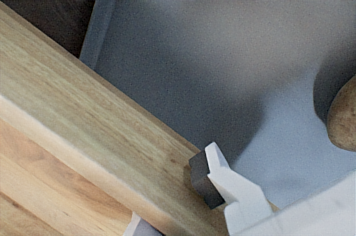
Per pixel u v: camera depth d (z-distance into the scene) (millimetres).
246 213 64
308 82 193
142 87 272
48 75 99
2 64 89
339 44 179
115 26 272
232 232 63
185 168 107
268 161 222
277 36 197
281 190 222
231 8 209
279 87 204
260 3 198
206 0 218
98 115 99
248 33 207
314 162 204
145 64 263
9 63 91
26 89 87
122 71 280
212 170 86
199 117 246
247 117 223
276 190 224
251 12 203
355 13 171
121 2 261
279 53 199
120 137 97
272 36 199
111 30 276
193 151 120
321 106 193
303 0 184
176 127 261
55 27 287
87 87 108
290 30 192
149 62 260
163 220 85
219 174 82
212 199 93
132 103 120
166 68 252
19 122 82
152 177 92
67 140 81
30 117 80
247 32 207
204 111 242
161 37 247
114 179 82
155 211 84
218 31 219
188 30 232
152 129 114
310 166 206
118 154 90
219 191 89
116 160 87
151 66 260
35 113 82
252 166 230
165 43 247
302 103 199
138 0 251
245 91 218
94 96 107
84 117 94
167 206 86
